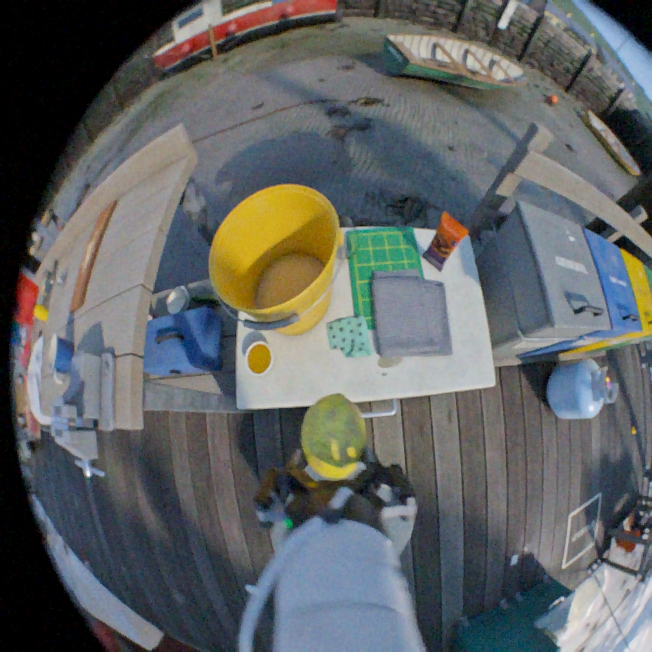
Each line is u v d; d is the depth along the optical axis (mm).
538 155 442
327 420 250
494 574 1115
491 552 1134
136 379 256
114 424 214
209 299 800
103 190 175
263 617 847
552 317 542
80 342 198
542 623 812
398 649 57
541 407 1312
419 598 1028
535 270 584
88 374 168
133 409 241
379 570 97
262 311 365
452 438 1190
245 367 577
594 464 1352
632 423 1518
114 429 805
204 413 990
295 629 60
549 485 1255
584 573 1221
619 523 1357
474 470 1186
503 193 636
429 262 706
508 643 731
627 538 1050
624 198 906
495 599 1088
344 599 75
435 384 658
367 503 151
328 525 117
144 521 769
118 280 244
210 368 725
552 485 1259
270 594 893
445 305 681
